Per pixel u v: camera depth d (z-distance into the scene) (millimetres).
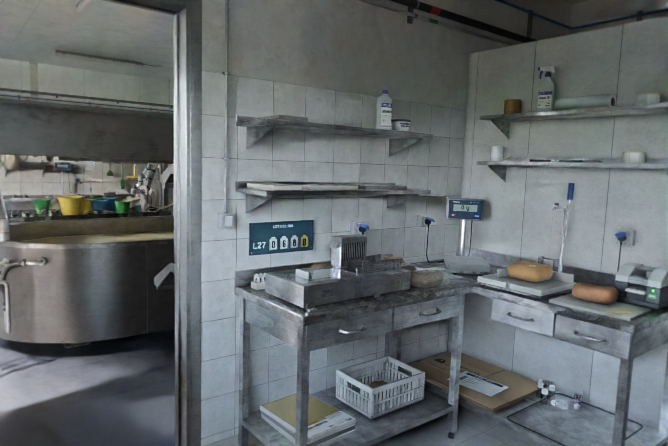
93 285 3738
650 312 2304
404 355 3397
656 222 2602
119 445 2659
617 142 2734
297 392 2151
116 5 6244
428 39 3214
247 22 2441
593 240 2858
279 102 2597
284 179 2666
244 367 2553
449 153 3458
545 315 2431
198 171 2366
